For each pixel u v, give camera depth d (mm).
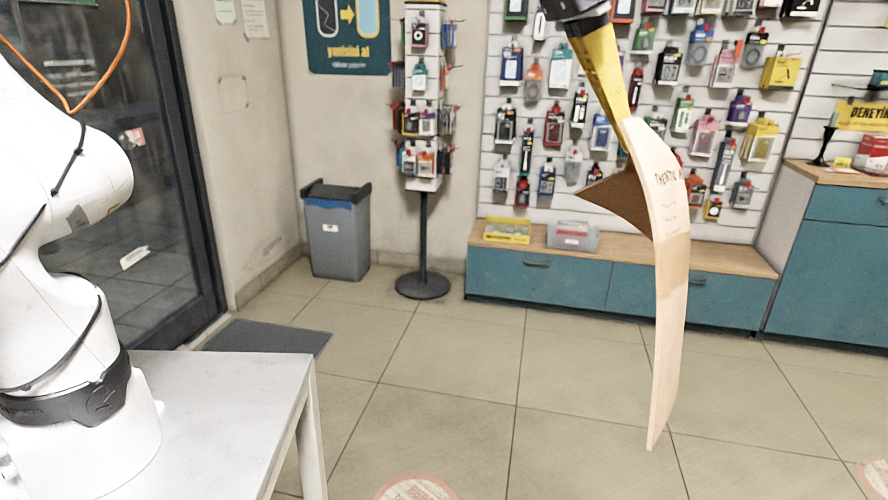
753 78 2283
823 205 2111
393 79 2386
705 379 2174
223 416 655
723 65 2189
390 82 2673
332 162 2940
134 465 563
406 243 3055
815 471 1720
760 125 2251
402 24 2305
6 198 408
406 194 2921
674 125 2385
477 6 2429
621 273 2433
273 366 755
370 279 2964
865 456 1790
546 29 2333
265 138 2670
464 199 2855
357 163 2908
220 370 743
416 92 2371
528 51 2444
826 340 2406
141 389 599
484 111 2608
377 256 3129
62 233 478
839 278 2218
